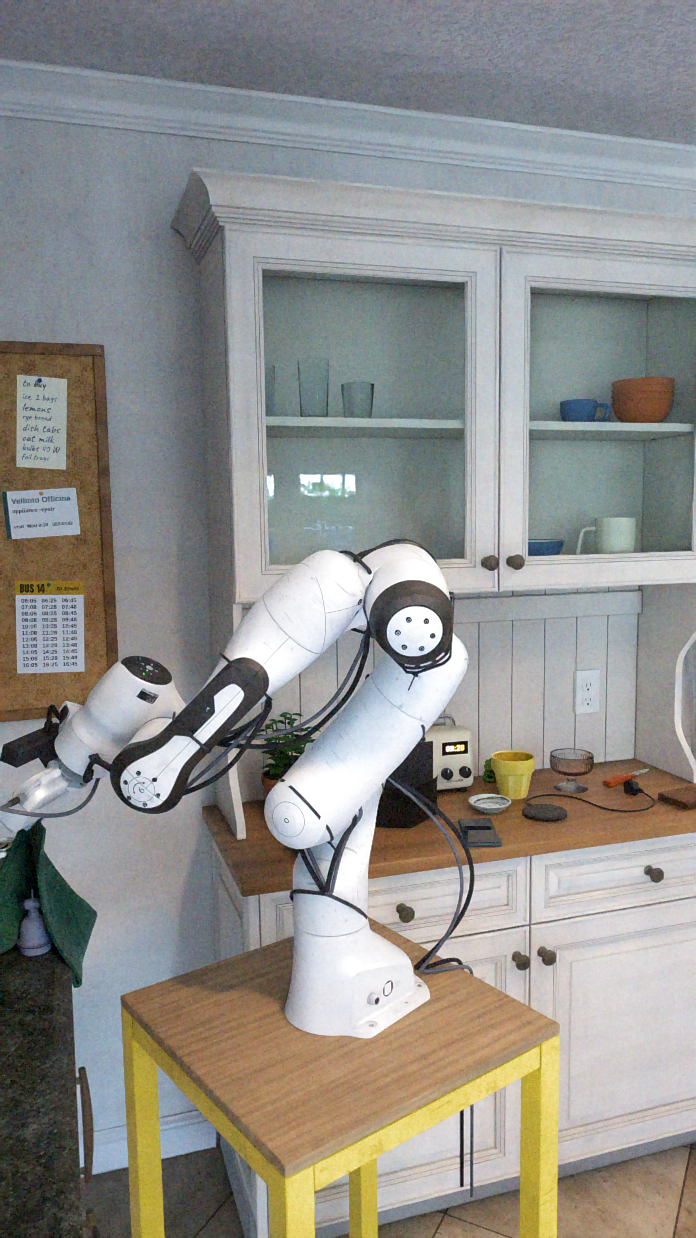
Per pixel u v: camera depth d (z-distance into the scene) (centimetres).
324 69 184.4
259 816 204.7
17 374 189.7
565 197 223.6
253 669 113.2
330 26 168.1
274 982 143.7
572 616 234.0
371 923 163.7
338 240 178.0
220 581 193.2
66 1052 108.4
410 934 183.0
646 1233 193.9
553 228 190.5
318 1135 108.2
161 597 204.8
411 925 182.8
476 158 214.4
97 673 201.4
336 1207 184.9
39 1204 83.5
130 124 191.2
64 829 204.0
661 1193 205.1
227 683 113.1
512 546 196.9
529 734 235.8
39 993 120.5
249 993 140.5
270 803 122.1
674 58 182.1
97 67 182.1
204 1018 133.7
